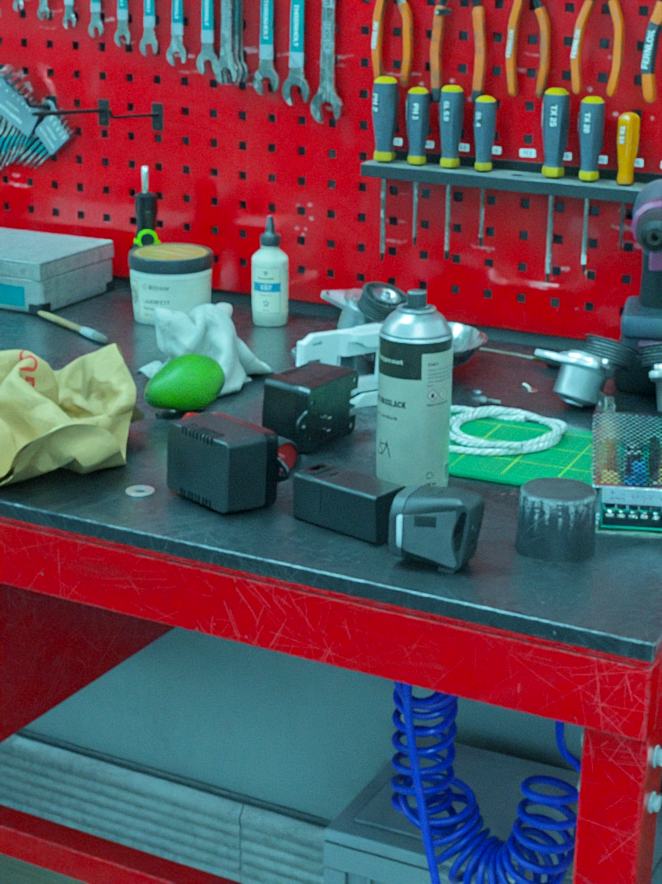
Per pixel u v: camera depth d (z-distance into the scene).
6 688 1.770
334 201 2.056
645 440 1.480
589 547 1.330
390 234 2.031
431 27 1.930
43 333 1.993
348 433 1.627
